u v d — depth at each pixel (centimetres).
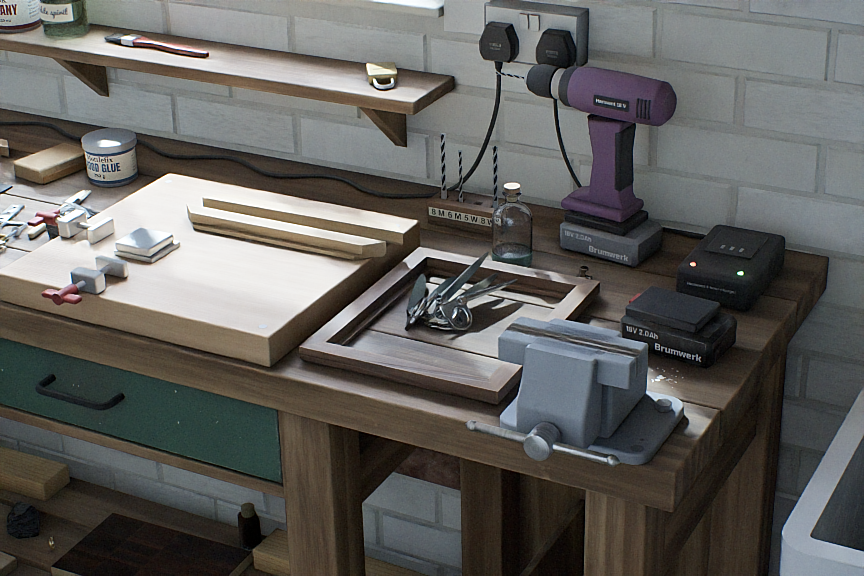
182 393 193.7
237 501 277.0
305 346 182.0
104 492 281.2
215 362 184.1
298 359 183.4
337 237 199.4
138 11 243.8
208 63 228.6
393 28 223.9
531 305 194.4
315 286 191.5
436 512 256.3
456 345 185.6
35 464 283.0
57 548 266.2
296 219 206.9
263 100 239.2
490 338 186.9
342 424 178.6
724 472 199.8
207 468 197.6
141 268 197.3
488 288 192.6
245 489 274.8
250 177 234.4
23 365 205.6
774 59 198.7
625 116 196.4
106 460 289.0
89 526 272.1
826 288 207.8
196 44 237.0
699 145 208.2
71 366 201.3
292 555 195.2
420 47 222.5
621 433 164.3
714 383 176.1
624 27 206.5
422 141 228.6
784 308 192.1
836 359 211.8
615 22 206.8
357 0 222.8
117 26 246.9
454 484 251.8
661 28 204.7
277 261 198.2
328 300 190.8
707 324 180.1
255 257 199.4
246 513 260.4
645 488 162.2
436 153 228.2
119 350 190.9
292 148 240.2
